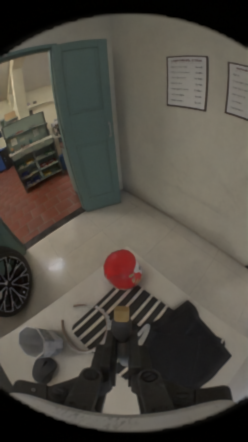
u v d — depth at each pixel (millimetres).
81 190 1680
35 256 1468
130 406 137
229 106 608
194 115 865
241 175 869
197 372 189
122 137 1611
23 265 1091
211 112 749
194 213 1479
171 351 243
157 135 1253
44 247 1559
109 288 384
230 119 678
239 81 411
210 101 691
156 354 238
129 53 716
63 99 890
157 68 730
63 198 2223
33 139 2213
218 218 1263
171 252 1464
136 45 603
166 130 1146
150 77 841
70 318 319
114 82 1102
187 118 926
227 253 1369
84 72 755
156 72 769
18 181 2986
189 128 975
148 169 1632
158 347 253
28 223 1863
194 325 285
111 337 77
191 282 1218
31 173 2382
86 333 289
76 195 2252
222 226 1269
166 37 412
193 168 1191
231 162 881
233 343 227
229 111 635
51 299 1132
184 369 203
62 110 966
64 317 319
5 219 1973
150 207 1959
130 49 669
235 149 794
